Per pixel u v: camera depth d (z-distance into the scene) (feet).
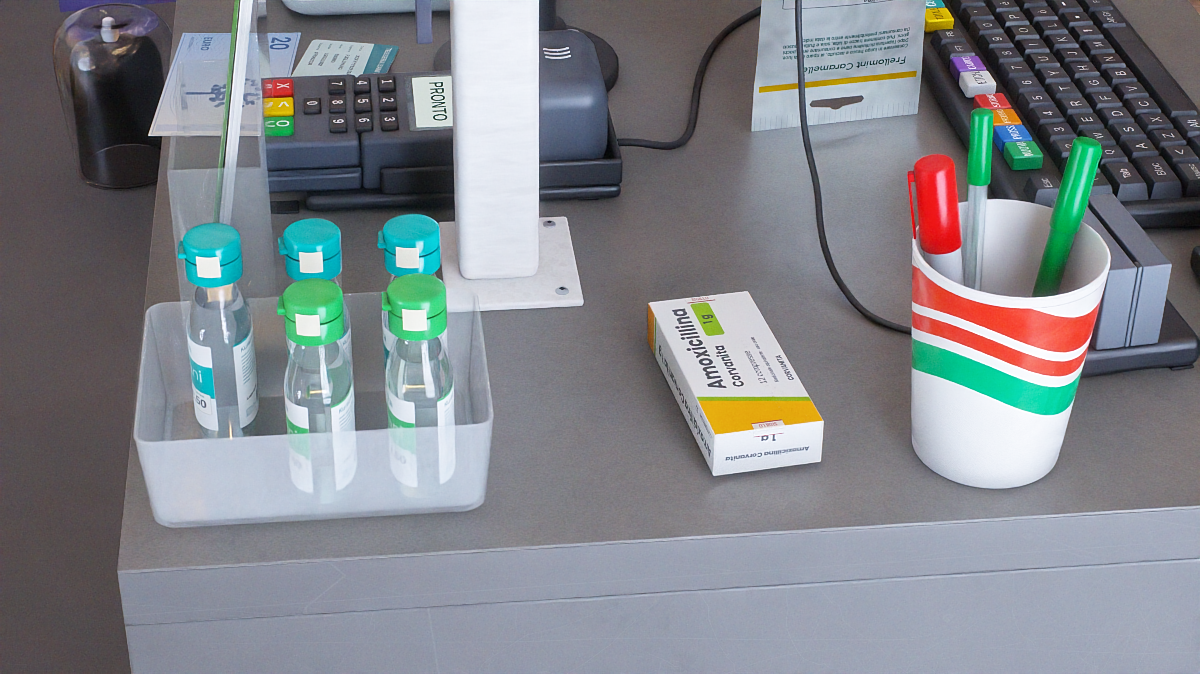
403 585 3.117
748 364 3.354
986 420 3.149
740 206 3.909
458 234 3.624
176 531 3.121
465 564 3.109
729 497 3.205
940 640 3.290
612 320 3.594
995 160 3.948
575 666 3.236
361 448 3.292
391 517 3.155
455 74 3.462
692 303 3.505
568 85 3.821
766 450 3.233
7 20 6.095
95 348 4.747
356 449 3.290
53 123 5.597
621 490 3.216
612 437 3.325
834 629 3.254
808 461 3.262
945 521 3.167
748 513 3.175
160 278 3.682
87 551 4.173
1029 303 3.017
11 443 4.456
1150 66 4.205
